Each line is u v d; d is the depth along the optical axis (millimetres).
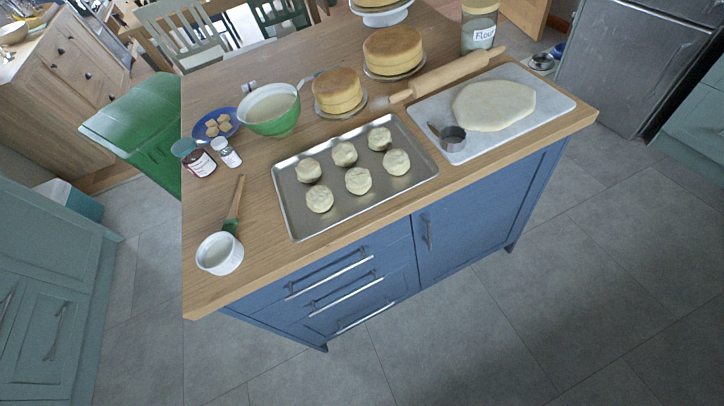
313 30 1285
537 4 2336
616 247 1396
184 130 1000
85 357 1447
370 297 1083
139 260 1836
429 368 1238
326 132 866
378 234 746
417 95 858
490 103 777
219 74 1194
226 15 3304
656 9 1315
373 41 968
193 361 1420
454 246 1073
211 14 2374
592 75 1718
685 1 1213
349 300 992
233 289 619
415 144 763
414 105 853
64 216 1619
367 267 862
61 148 2241
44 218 1517
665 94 1428
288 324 917
